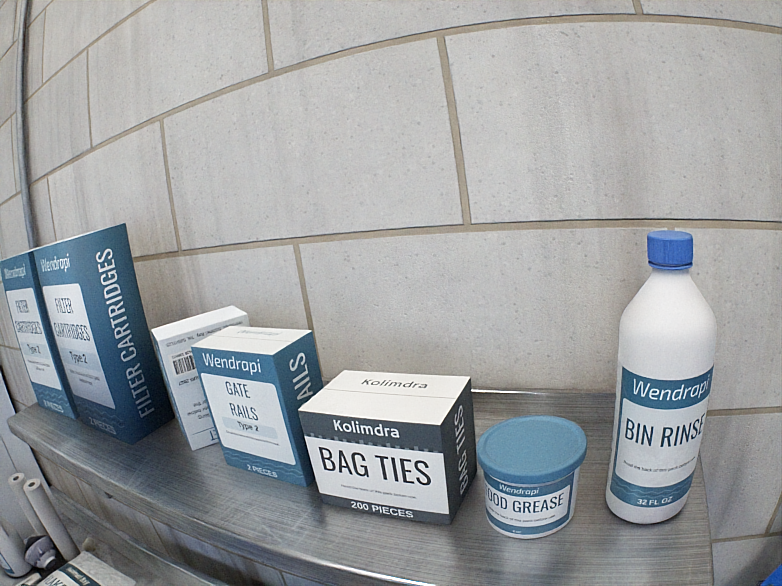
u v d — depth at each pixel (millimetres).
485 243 487
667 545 288
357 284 559
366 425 371
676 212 398
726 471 441
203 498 440
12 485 913
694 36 329
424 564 333
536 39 398
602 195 425
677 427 286
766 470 417
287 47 499
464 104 449
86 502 1204
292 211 563
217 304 658
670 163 386
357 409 384
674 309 277
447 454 361
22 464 1231
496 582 302
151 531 1030
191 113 580
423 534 368
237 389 447
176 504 430
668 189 395
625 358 308
